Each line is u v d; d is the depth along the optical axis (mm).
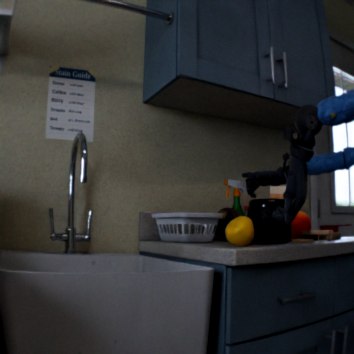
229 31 1341
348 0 2355
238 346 874
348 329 1105
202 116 1621
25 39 1267
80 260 1186
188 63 1226
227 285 891
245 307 894
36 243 1232
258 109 1531
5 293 643
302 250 979
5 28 1028
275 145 1820
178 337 816
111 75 1431
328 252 1036
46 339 672
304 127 858
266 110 1540
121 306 755
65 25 1352
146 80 1461
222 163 1649
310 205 1899
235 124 1707
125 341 754
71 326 700
